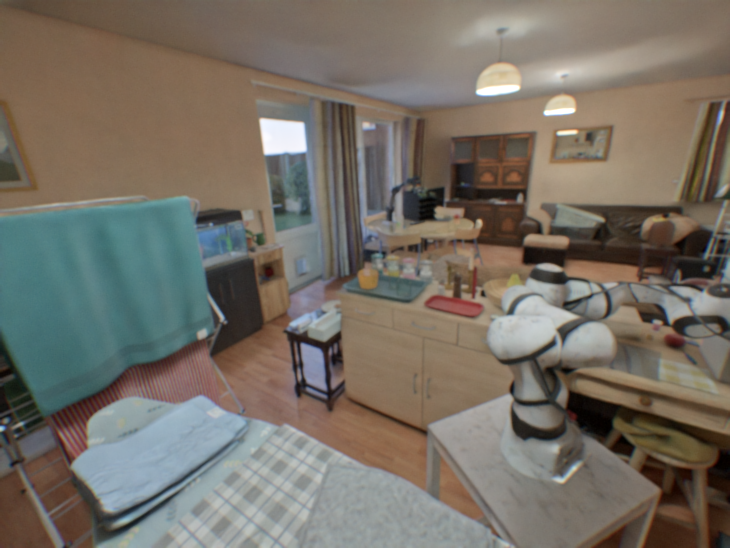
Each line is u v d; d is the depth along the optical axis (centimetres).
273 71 303.5
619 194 482.2
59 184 193.9
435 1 181.1
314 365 245.4
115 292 88.6
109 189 215.0
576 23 220.3
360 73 322.9
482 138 525.6
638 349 122.7
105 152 210.5
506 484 75.6
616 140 465.9
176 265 100.0
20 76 174.8
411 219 386.8
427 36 232.5
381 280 190.9
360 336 179.3
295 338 196.4
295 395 214.4
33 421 100.2
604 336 66.5
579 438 80.0
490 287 161.2
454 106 556.4
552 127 501.2
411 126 533.4
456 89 418.0
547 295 95.4
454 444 86.7
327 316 192.5
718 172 415.9
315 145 358.8
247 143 298.8
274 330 299.8
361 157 481.8
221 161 279.5
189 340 107.4
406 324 160.2
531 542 64.1
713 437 109.8
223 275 256.4
